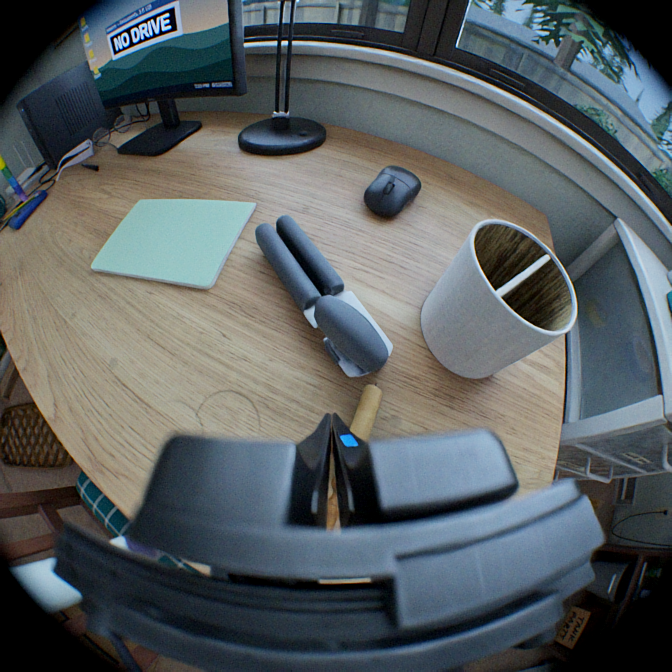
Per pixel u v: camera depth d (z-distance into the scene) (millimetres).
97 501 310
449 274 198
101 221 285
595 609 337
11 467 489
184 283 243
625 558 451
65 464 644
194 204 296
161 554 94
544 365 248
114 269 241
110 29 147
